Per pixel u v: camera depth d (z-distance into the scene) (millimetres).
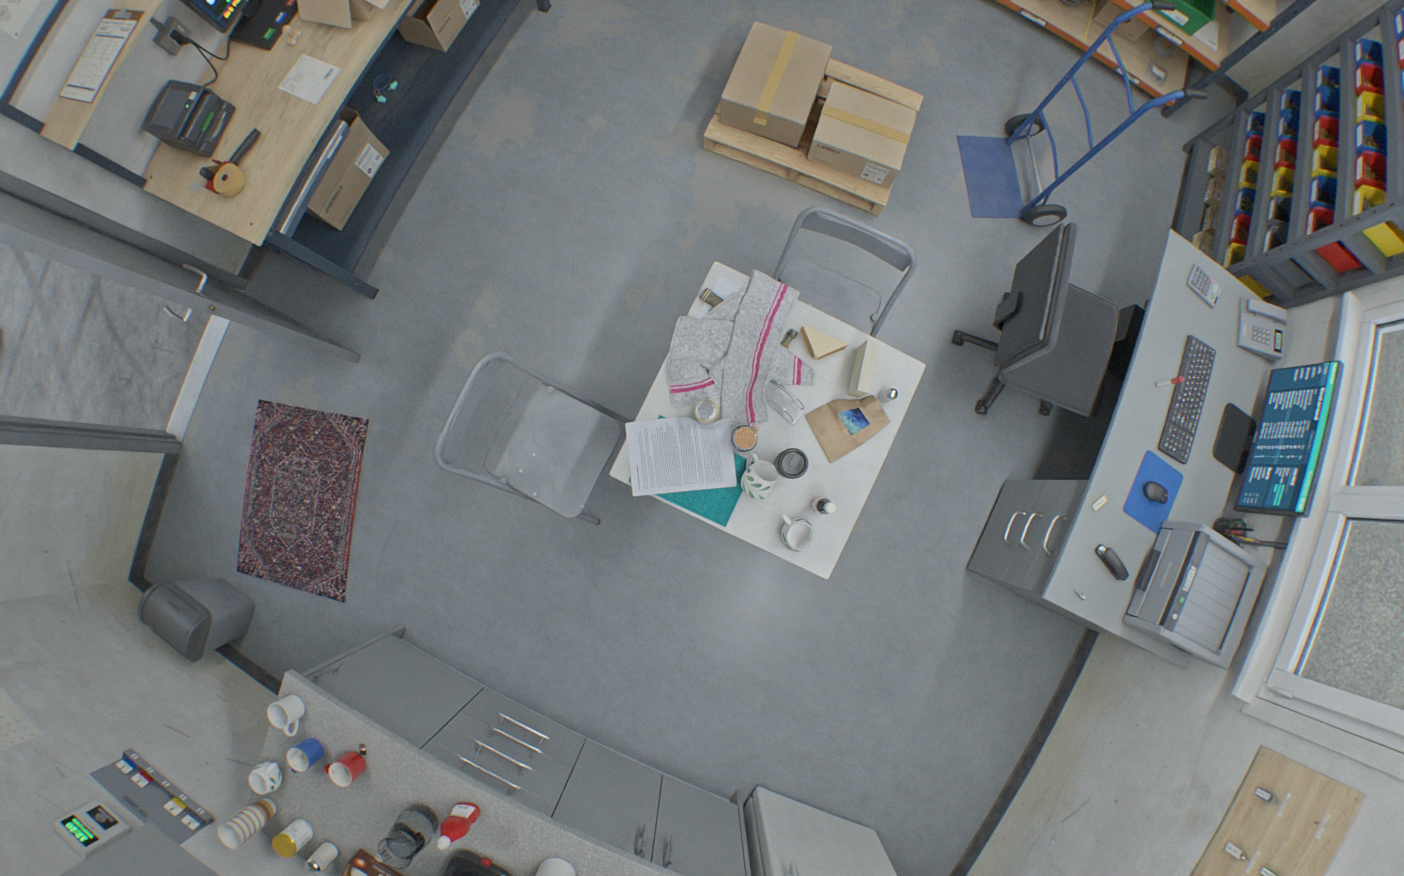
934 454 2630
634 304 2649
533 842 1686
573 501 2171
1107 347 2175
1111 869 1728
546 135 2674
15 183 1267
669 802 2223
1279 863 1125
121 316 2656
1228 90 2672
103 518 2237
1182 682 1884
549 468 2174
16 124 1171
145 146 1725
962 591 2612
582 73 2684
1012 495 2473
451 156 2672
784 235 2658
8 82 1069
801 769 2590
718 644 2607
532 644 2608
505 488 2159
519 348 2645
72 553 2089
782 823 2273
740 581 2615
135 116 1614
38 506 1831
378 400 2639
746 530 1883
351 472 2620
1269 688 1484
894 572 2615
